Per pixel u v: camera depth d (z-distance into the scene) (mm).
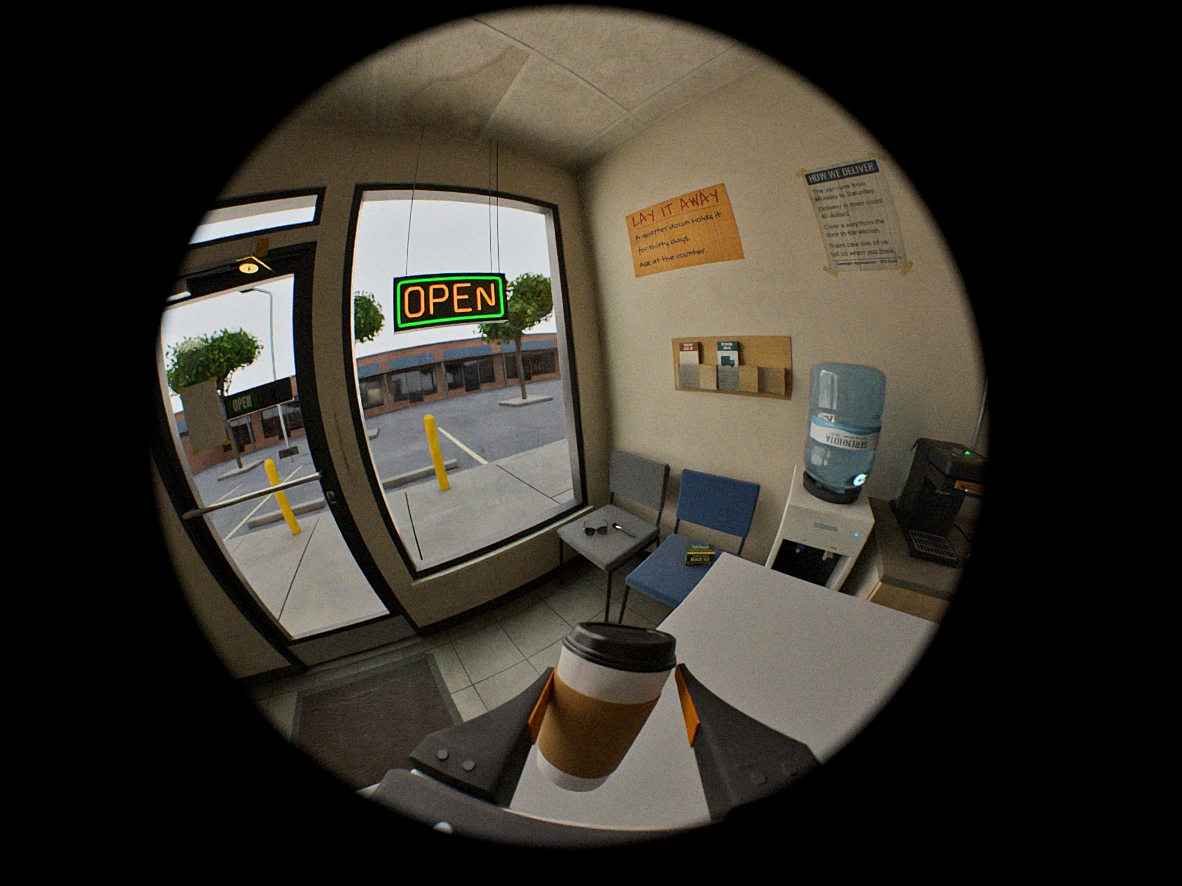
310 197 417
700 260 908
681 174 760
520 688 766
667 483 1283
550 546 1527
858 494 396
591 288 1469
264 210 308
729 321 909
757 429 922
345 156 419
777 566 644
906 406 351
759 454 931
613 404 1598
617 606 1283
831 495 446
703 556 933
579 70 378
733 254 774
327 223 510
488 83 397
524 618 1242
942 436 237
